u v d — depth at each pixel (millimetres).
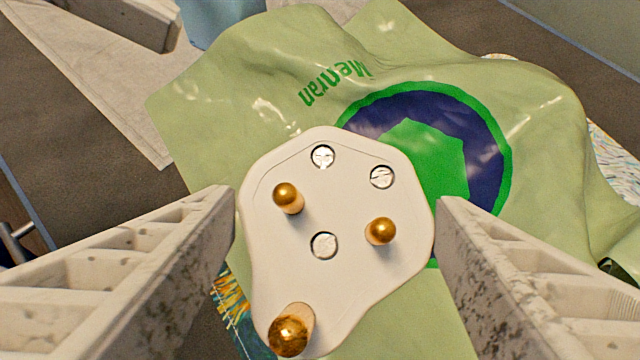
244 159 411
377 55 474
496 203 359
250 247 102
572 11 483
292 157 105
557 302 63
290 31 416
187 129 434
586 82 448
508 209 348
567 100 388
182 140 428
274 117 433
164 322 62
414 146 402
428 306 337
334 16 511
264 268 101
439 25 498
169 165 421
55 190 413
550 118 383
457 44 482
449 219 90
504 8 506
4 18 534
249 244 102
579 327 52
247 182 104
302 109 428
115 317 50
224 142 422
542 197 333
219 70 442
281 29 417
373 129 409
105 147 435
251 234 102
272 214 103
